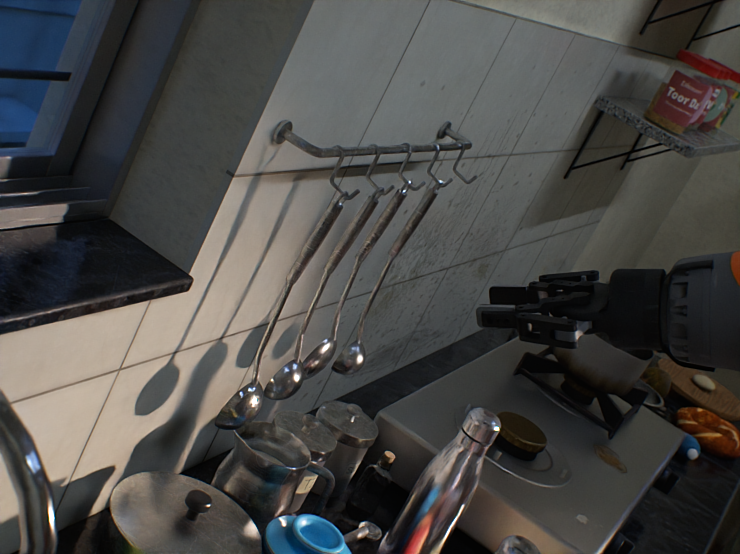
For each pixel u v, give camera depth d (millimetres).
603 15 1918
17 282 969
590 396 2011
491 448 1678
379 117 1336
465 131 1623
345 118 1258
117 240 1141
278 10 1073
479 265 2116
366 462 1687
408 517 1390
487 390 1874
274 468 1302
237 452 1324
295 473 1318
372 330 1783
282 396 1320
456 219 1828
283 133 1138
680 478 2207
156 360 1200
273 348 1467
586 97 2085
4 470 1061
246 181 1144
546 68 1780
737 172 3837
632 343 1049
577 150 2258
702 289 1002
